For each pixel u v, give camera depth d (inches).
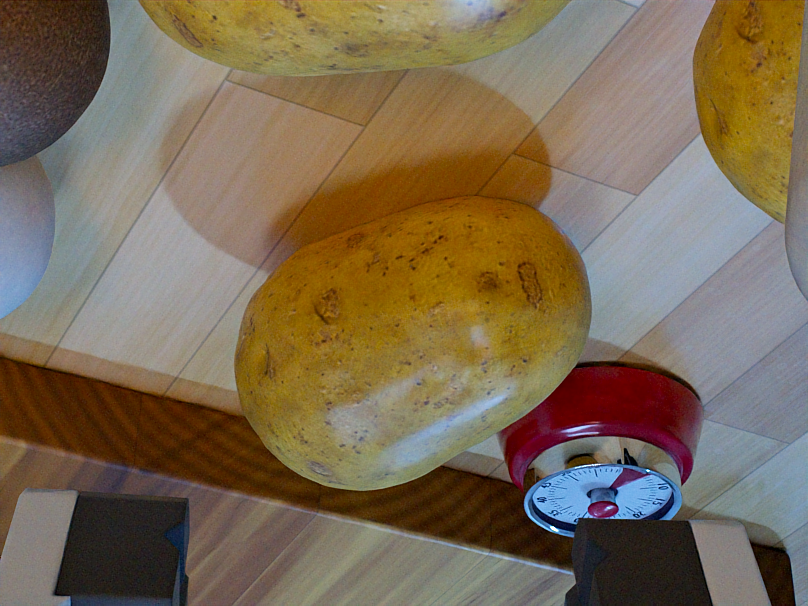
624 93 18.18
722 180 19.31
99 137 18.85
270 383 18.62
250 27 13.74
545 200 19.63
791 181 9.46
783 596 25.89
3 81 14.93
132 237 20.28
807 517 25.58
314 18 13.48
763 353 22.09
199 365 22.47
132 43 17.66
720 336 21.79
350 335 18.18
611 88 18.12
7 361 22.29
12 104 15.11
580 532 6.27
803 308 21.28
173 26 14.23
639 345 21.98
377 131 18.71
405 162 19.12
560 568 24.44
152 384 22.85
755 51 14.81
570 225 20.00
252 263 20.67
